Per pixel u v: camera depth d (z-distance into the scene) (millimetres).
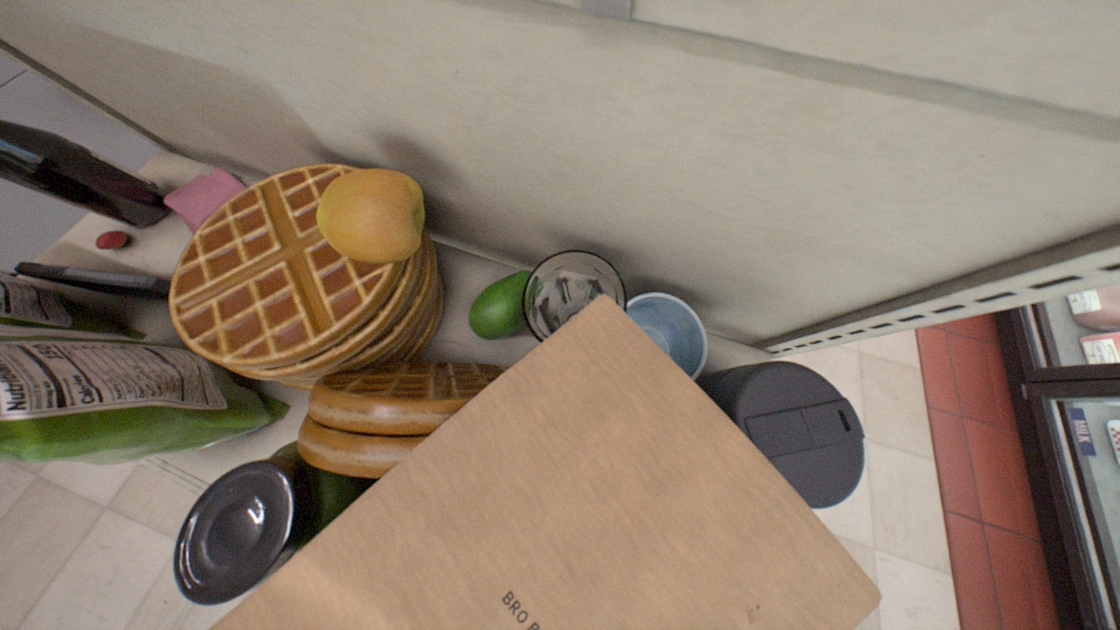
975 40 94
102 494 1156
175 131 445
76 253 438
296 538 190
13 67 1052
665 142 172
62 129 1170
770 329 346
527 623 170
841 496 192
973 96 110
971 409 1256
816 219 184
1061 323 1240
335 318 253
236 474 196
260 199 300
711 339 387
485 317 345
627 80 148
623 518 180
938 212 153
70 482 1172
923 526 1112
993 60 97
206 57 252
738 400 215
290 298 261
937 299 195
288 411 355
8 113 1066
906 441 1219
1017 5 86
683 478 185
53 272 340
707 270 279
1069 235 141
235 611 164
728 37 115
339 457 192
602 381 216
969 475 1165
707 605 169
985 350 1349
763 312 315
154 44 261
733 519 174
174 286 262
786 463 199
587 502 185
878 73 113
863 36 102
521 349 383
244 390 343
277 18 189
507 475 190
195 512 188
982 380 1300
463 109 203
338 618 162
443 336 389
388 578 168
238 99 296
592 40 137
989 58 97
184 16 216
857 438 204
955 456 1190
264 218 292
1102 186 120
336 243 228
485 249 438
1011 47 93
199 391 298
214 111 339
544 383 216
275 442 343
